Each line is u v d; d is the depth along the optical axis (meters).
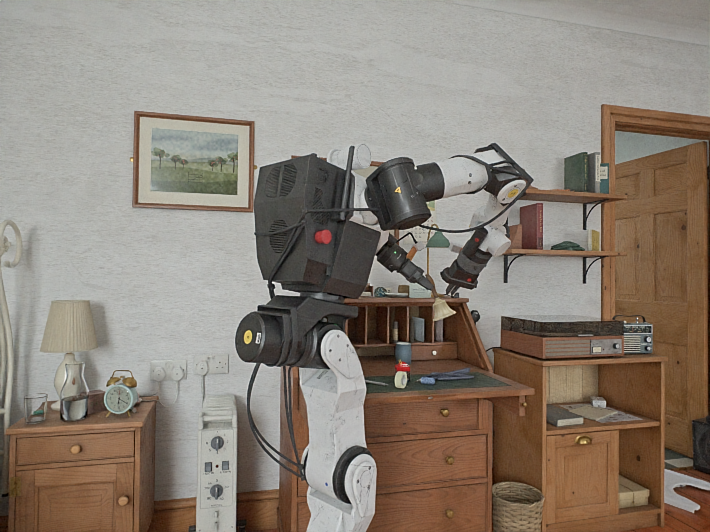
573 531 2.087
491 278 2.459
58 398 1.959
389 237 1.594
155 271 2.059
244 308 2.149
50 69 1.969
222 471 1.742
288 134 2.210
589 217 2.614
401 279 2.337
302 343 1.127
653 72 2.737
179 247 2.084
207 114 2.122
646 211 3.359
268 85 2.191
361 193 1.161
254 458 2.150
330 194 1.136
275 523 2.147
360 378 1.238
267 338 1.054
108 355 2.008
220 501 1.739
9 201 1.925
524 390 1.611
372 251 1.215
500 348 2.391
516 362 2.229
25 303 1.934
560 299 2.560
